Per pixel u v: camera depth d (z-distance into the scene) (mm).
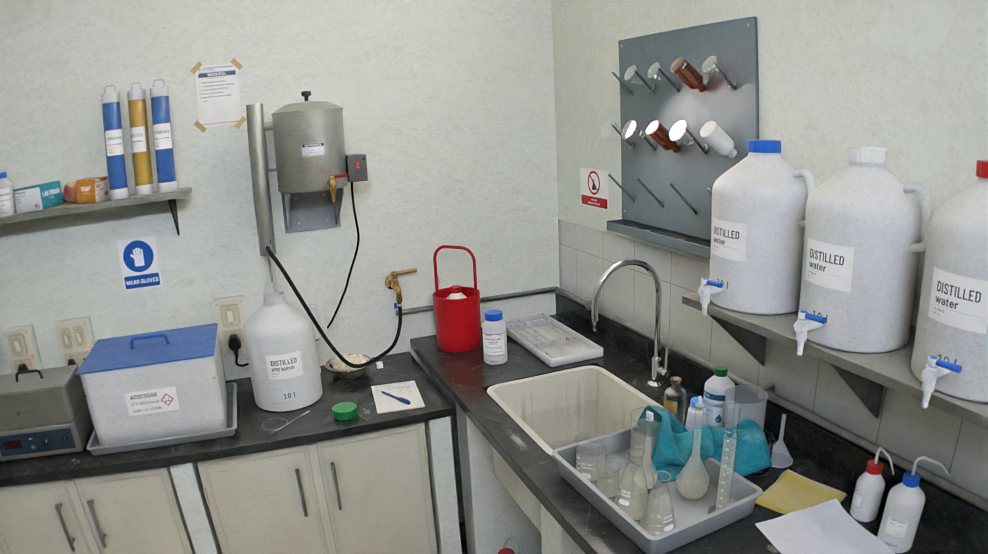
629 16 1893
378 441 1913
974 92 919
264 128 1901
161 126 1802
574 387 2066
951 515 1020
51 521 1545
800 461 1400
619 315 2211
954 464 1036
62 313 1893
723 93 1547
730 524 1198
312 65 2068
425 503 2022
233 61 1960
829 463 1342
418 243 2355
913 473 1006
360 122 2177
